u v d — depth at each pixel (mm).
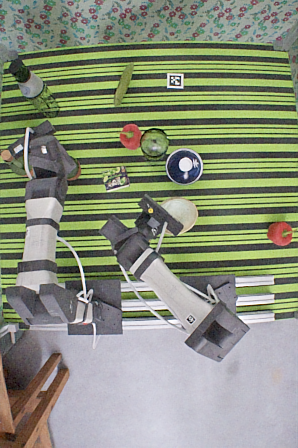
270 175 894
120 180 866
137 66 906
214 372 1643
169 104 902
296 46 840
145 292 884
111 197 893
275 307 881
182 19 795
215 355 435
